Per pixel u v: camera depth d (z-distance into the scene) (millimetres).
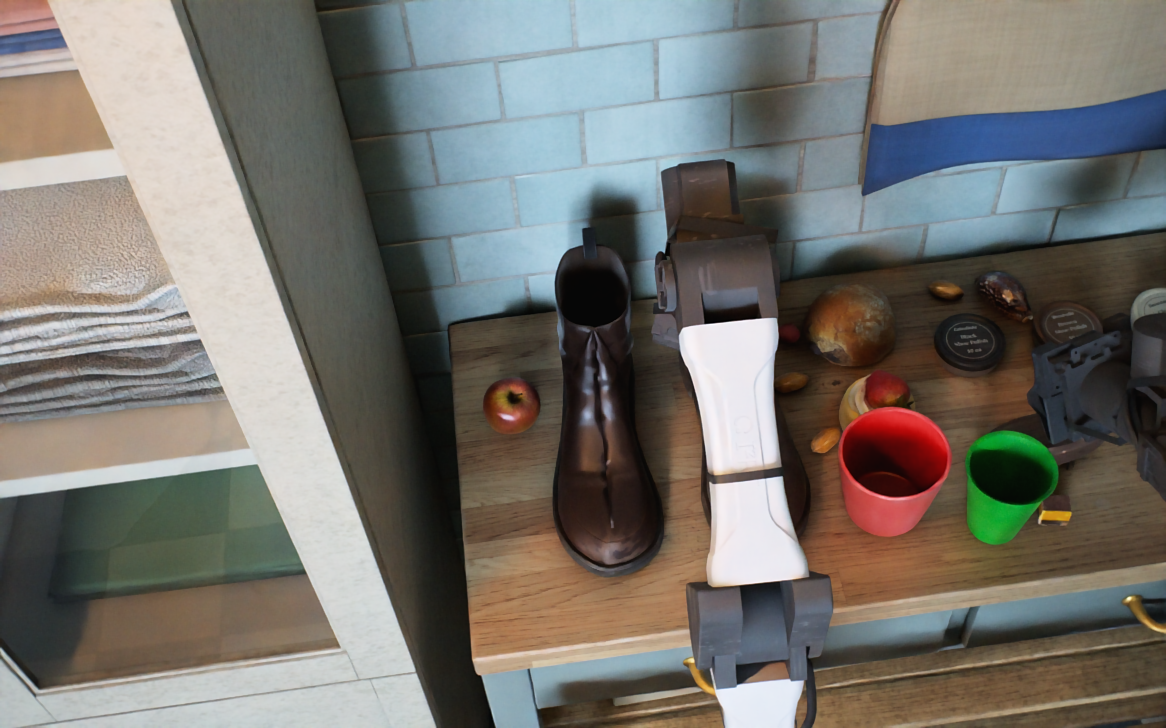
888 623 1359
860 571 1309
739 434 908
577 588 1314
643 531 1302
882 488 1358
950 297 1508
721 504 906
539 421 1442
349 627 1198
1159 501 1341
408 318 1532
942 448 1289
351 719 1366
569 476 1337
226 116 757
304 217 974
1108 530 1324
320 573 1119
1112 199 1527
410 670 1279
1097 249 1555
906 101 1277
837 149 1408
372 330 1278
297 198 955
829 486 1372
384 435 1264
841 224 1500
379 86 1267
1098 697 1637
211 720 1309
